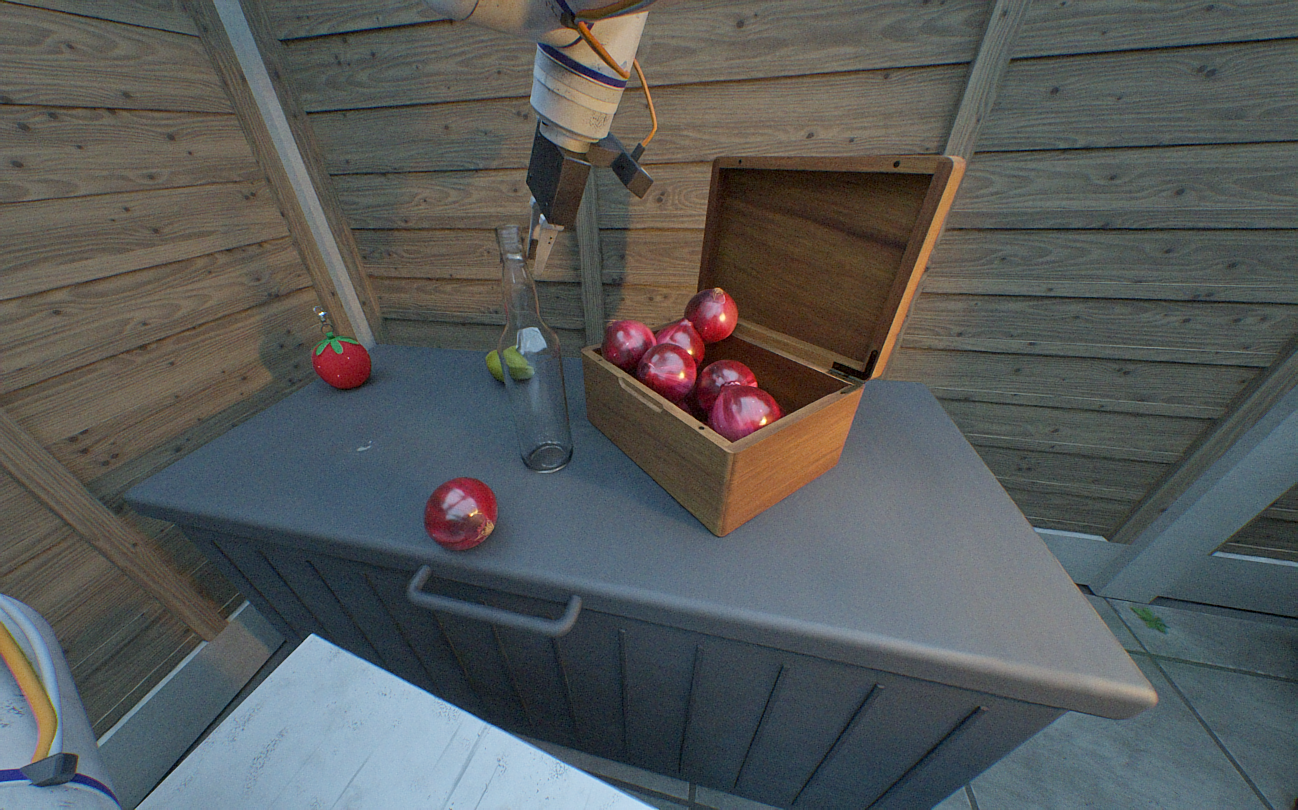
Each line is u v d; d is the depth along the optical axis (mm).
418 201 865
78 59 583
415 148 807
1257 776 697
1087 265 666
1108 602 958
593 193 761
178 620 766
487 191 821
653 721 594
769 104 646
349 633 685
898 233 428
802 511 482
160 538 726
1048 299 704
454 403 717
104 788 189
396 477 561
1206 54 520
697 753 623
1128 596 951
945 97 596
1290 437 696
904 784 514
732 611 386
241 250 804
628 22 392
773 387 578
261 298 845
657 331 640
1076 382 766
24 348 563
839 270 489
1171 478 805
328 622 680
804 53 606
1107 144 582
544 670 584
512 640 553
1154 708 782
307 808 325
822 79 616
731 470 397
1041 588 391
